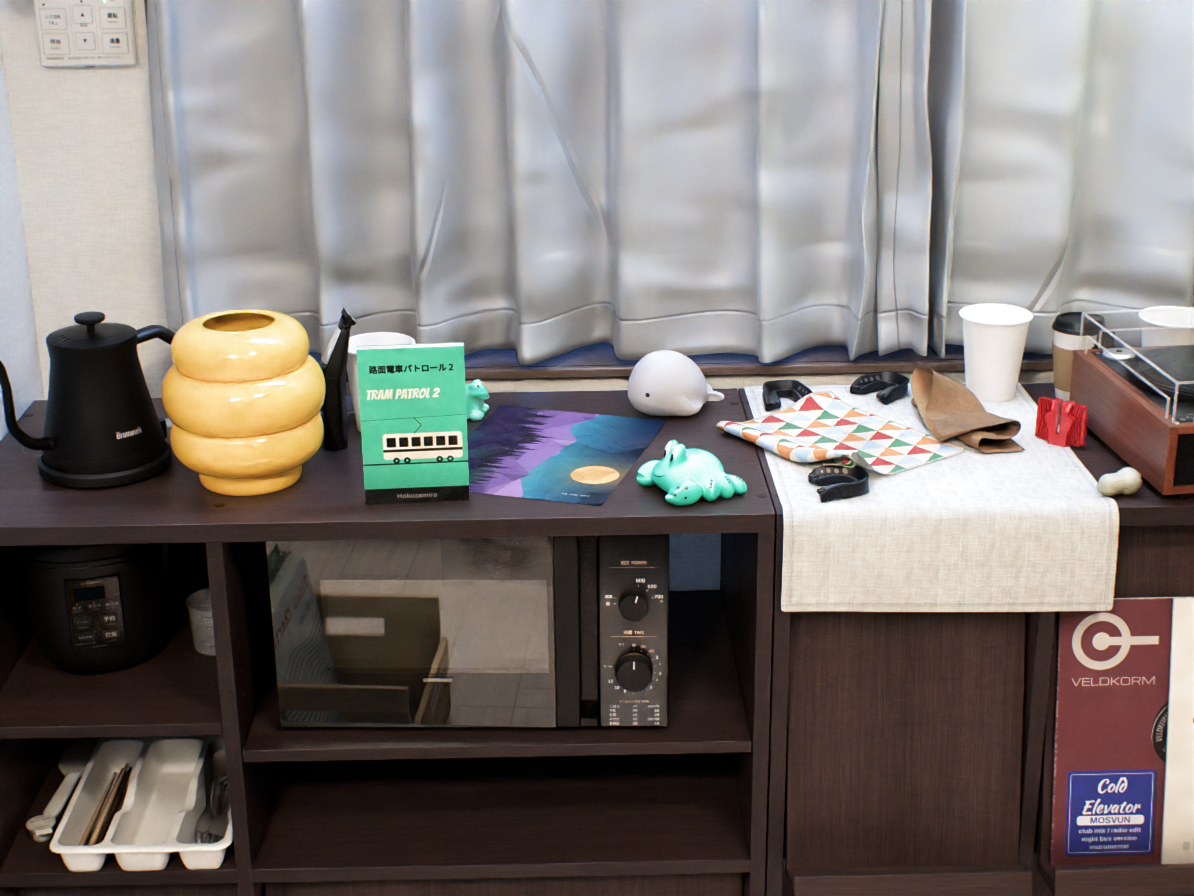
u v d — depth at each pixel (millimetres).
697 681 2147
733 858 2063
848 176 2299
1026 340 2339
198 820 2085
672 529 1912
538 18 2183
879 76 2210
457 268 2306
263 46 2225
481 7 2228
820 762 2026
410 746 2009
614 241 2319
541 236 2267
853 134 2272
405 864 2059
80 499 1967
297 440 1950
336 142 2235
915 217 2257
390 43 2238
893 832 2043
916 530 1909
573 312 2350
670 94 2231
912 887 1989
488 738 2024
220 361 1897
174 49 2164
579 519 1906
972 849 2049
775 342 2311
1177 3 2196
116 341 1974
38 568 2027
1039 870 2057
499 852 2080
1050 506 1913
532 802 2182
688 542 2443
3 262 2185
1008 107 2255
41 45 2174
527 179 2230
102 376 1971
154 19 2148
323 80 2196
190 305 2251
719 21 2228
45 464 2031
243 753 2005
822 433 2134
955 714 2019
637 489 1978
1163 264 2291
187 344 1915
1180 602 1987
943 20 2238
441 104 2225
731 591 2238
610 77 2258
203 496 1972
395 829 2128
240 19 2205
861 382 2275
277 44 2231
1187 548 1990
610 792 2201
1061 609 1944
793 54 2214
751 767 2030
